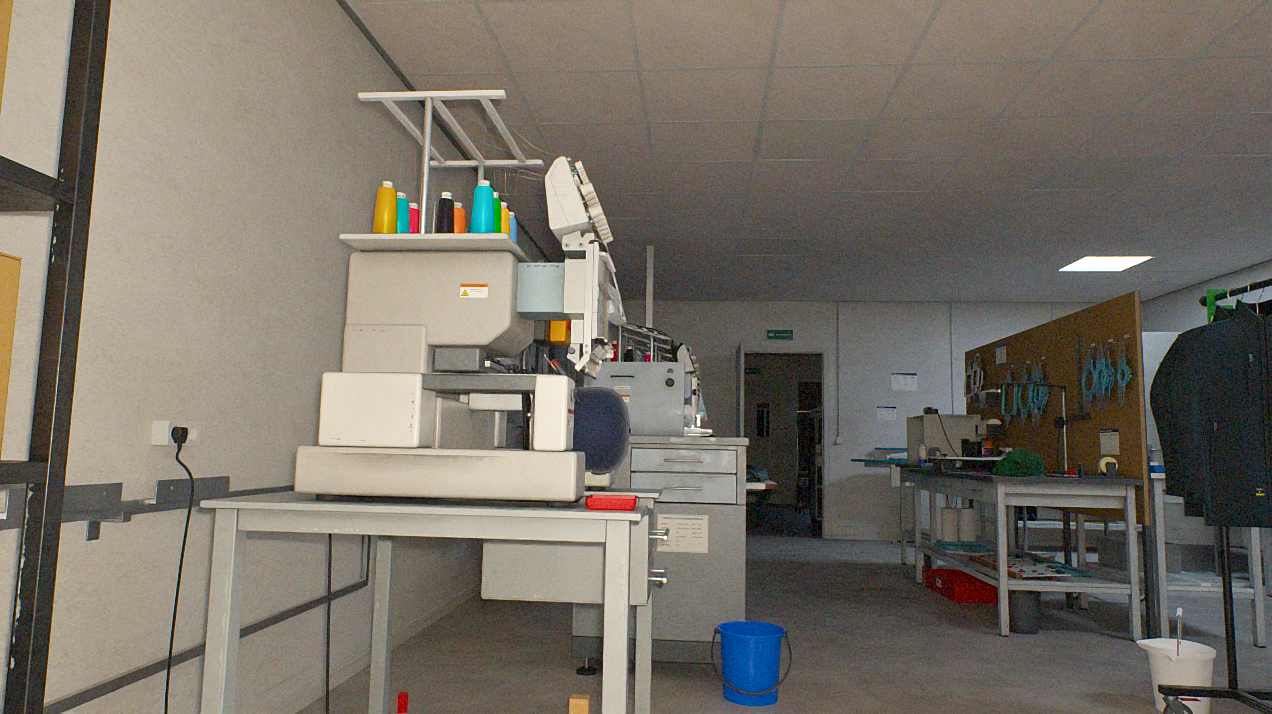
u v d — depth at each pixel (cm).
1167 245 649.4
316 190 300.4
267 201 266.6
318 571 305.6
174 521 221.2
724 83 378.3
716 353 929.9
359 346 168.3
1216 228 598.5
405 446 144.3
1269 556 580.2
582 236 172.2
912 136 436.8
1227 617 291.2
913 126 423.4
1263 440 272.2
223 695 138.3
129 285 202.7
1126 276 764.0
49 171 177.4
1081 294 853.3
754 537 891.1
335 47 314.5
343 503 141.2
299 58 286.6
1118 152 453.2
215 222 238.2
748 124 425.4
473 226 164.7
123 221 200.3
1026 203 548.7
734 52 348.5
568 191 163.6
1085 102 390.2
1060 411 531.2
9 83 166.9
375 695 209.3
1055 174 491.4
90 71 124.9
